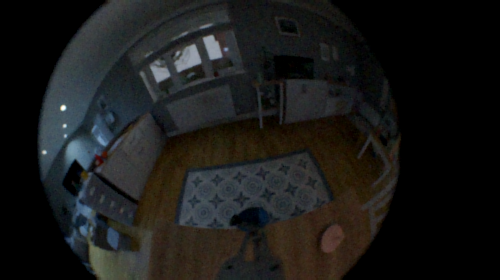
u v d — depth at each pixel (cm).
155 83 168.5
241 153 142.8
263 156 128.4
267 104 160.1
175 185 130.8
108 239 43.4
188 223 88.3
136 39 82.4
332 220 12.8
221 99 166.6
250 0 46.5
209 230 25.0
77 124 148.9
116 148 99.7
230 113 184.7
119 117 196.4
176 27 83.2
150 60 114.5
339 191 55.4
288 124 158.2
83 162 182.1
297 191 81.8
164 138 217.0
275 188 93.7
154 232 25.5
